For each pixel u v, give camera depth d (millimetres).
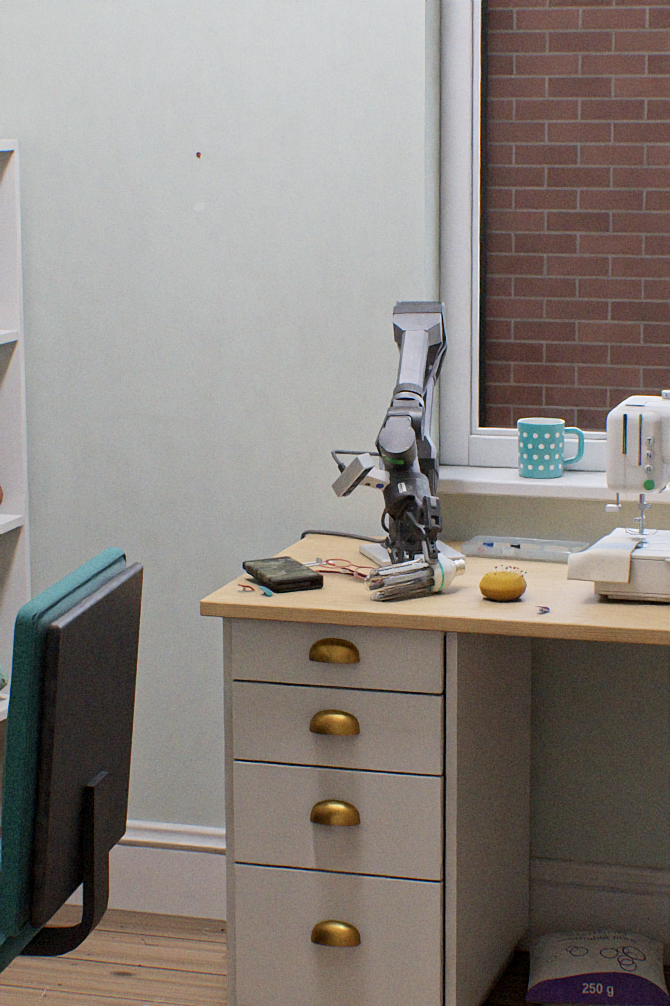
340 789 3781
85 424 4429
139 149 4309
